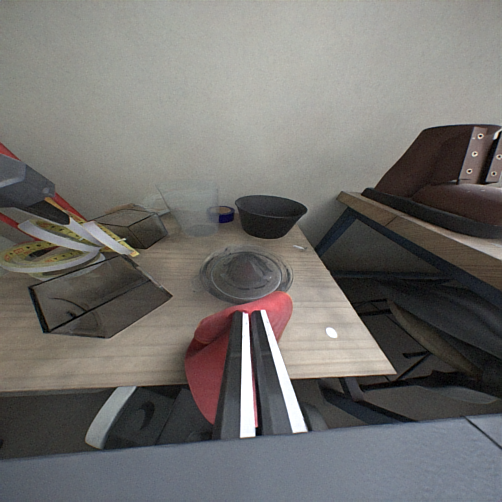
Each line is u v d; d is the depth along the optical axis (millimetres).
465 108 298
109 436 295
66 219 164
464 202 208
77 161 364
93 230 185
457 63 250
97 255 243
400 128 323
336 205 494
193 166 380
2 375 124
